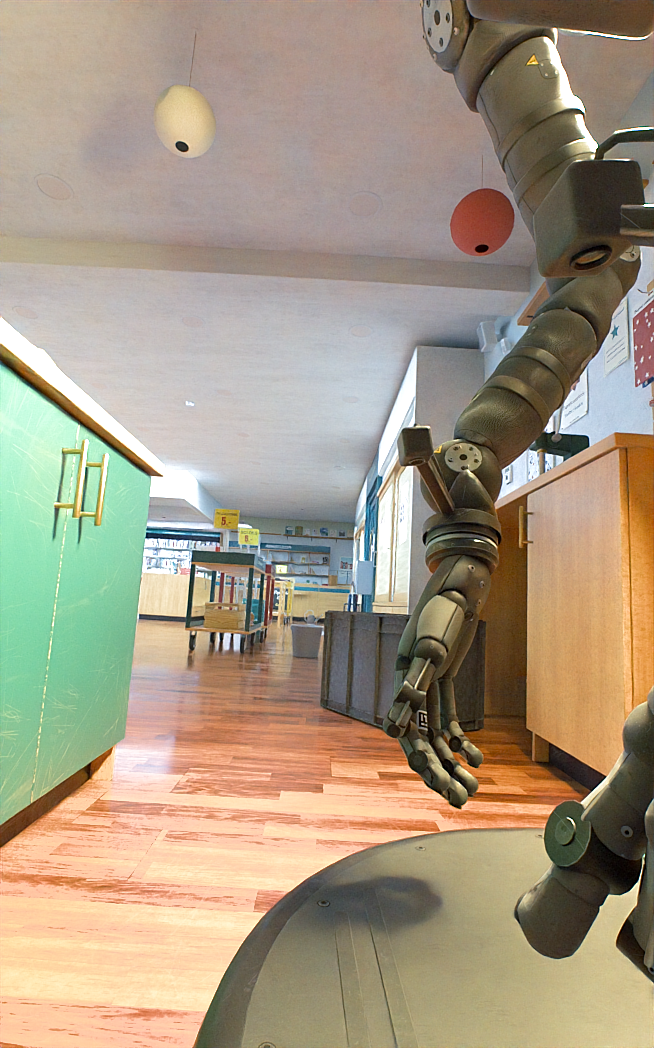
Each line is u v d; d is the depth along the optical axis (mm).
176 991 599
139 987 602
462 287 3601
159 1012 567
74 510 884
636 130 145
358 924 320
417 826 1105
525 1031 243
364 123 2618
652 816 108
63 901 759
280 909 333
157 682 2712
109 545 1132
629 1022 250
